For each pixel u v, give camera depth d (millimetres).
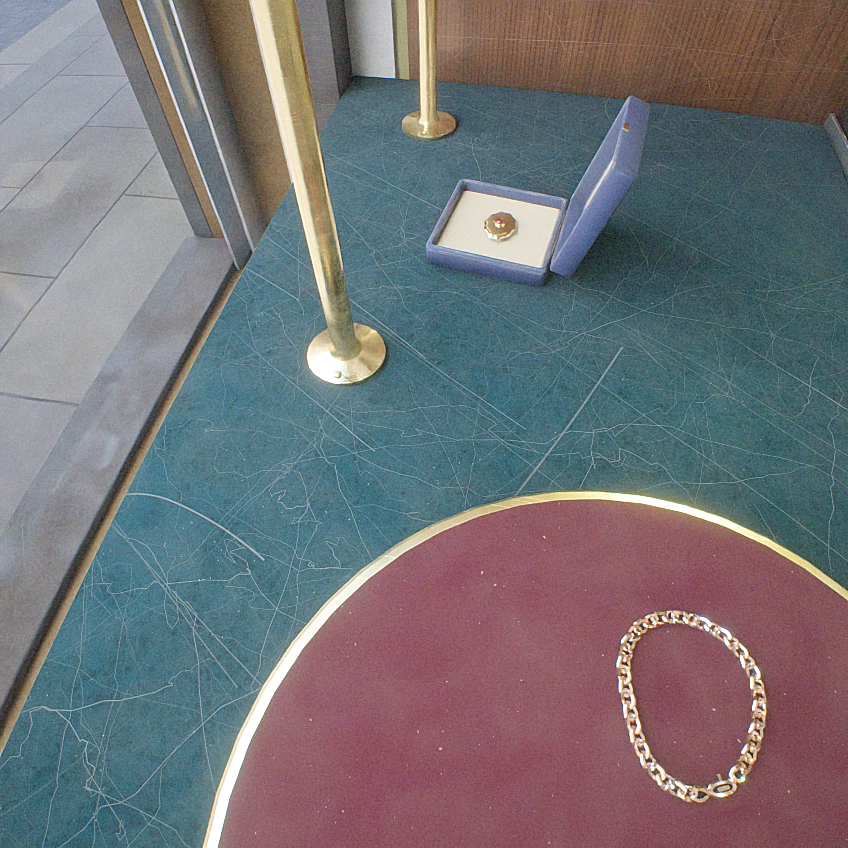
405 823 185
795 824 180
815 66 480
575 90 548
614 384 347
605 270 404
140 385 667
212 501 307
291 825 185
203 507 305
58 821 223
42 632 514
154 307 739
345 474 315
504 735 200
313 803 188
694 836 180
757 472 312
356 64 567
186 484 313
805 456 317
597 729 200
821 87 493
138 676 257
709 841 179
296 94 213
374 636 220
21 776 233
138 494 310
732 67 498
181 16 512
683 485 308
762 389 344
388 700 207
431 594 229
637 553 237
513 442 325
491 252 402
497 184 463
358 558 289
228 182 722
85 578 283
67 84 2190
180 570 286
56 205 1718
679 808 185
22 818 224
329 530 297
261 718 204
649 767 190
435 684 210
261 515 302
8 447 1220
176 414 340
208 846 181
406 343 368
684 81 518
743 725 199
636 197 452
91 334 1404
